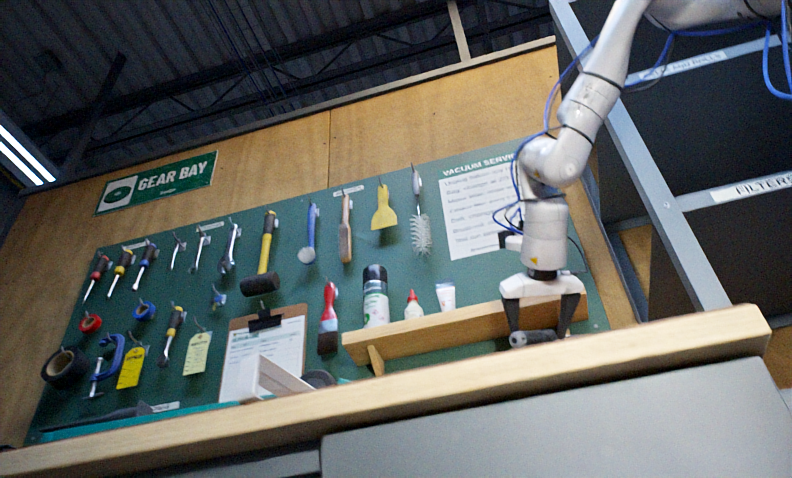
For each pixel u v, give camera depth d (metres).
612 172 1.368
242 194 2.047
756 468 0.530
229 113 3.146
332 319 1.500
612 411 0.599
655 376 0.609
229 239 1.829
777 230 1.023
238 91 3.504
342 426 0.683
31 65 3.344
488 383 0.631
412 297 1.445
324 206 1.851
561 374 0.618
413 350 1.394
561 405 0.618
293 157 2.101
